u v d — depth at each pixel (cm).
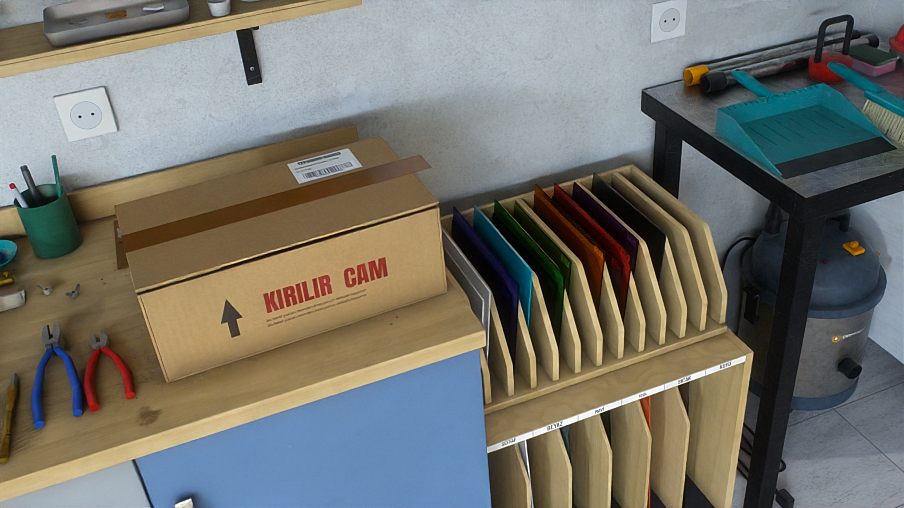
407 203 126.3
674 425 183.2
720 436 186.1
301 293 124.3
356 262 125.5
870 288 207.6
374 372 123.2
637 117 198.9
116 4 143.8
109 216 161.8
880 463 215.8
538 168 195.8
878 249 229.3
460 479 144.8
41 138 153.1
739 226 228.8
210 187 134.6
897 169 158.5
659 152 198.9
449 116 180.9
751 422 230.0
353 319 130.3
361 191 130.1
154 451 115.9
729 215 225.4
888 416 228.1
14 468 111.5
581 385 165.2
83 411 119.3
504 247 168.9
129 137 158.7
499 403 160.8
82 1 141.9
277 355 125.8
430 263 131.0
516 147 190.8
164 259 119.1
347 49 165.7
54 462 111.9
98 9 143.1
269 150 167.1
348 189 130.8
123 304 138.8
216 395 119.9
